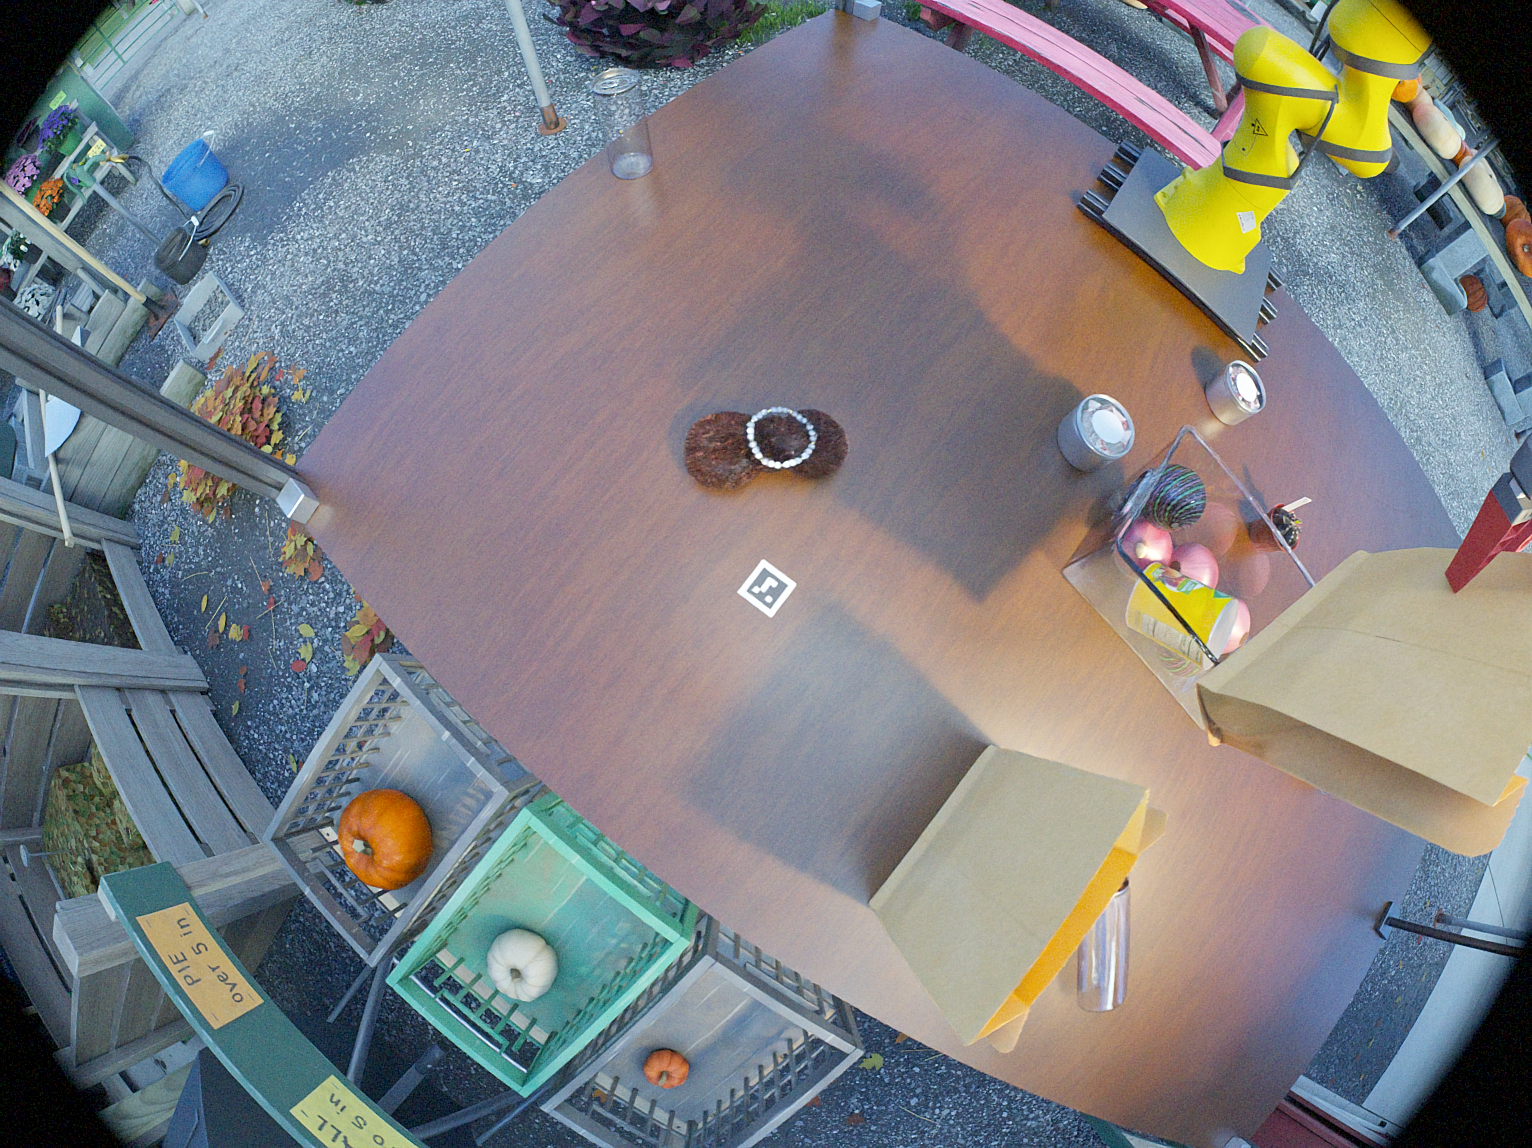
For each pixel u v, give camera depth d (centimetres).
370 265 149.3
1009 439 63.2
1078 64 125.1
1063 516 61.7
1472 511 142.0
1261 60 33.2
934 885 45.5
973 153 71.8
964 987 32.2
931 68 76.0
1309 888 52.7
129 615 111.3
